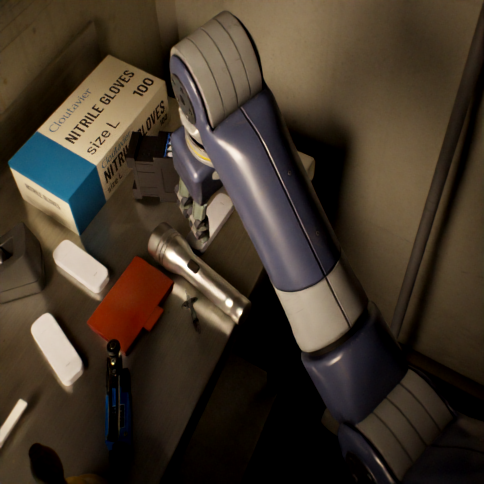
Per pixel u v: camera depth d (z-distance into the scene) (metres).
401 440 0.429
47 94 0.889
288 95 1.130
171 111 0.935
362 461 0.446
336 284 0.446
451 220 1.104
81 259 0.762
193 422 0.659
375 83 1.005
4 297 0.734
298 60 1.064
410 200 1.129
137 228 0.802
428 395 0.443
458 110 0.846
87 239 0.795
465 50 0.881
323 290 0.443
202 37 0.430
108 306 0.716
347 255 1.338
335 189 1.223
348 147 1.130
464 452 0.372
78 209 0.776
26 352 0.702
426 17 0.882
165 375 0.678
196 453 1.240
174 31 1.181
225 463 1.225
